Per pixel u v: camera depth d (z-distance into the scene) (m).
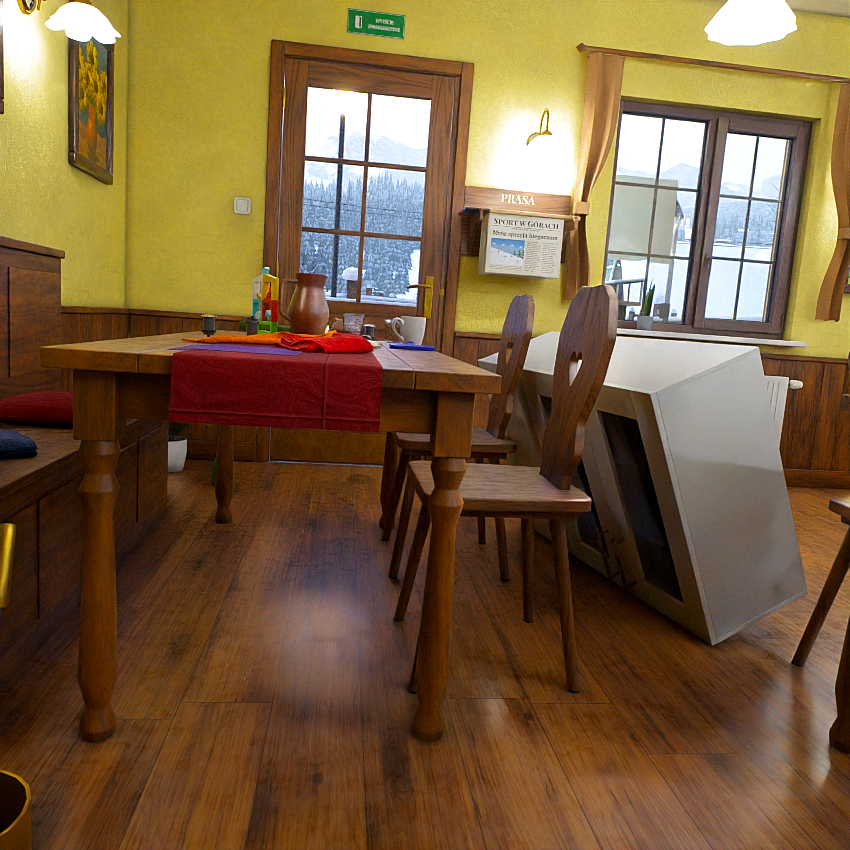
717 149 4.056
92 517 1.295
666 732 1.525
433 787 1.289
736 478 1.913
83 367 1.207
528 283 3.989
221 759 1.326
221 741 1.381
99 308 3.280
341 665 1.716
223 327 3.815
